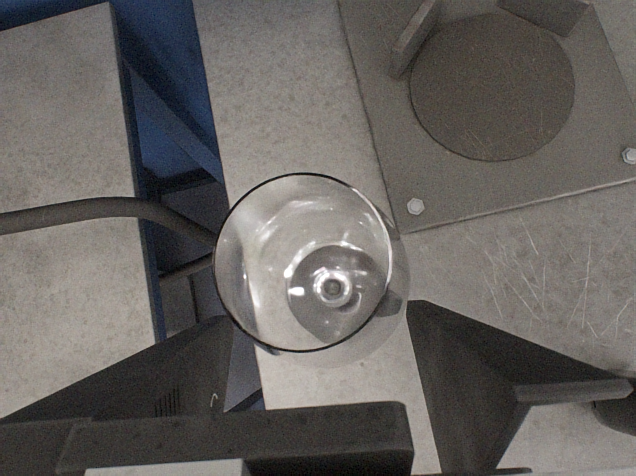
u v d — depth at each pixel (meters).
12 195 0.444
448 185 0.352
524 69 0.362
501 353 0.087
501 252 0.346
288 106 0.388
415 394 0.333
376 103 0.372
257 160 0.381
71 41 0.471
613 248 0.338
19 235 0.434
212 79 0.400
